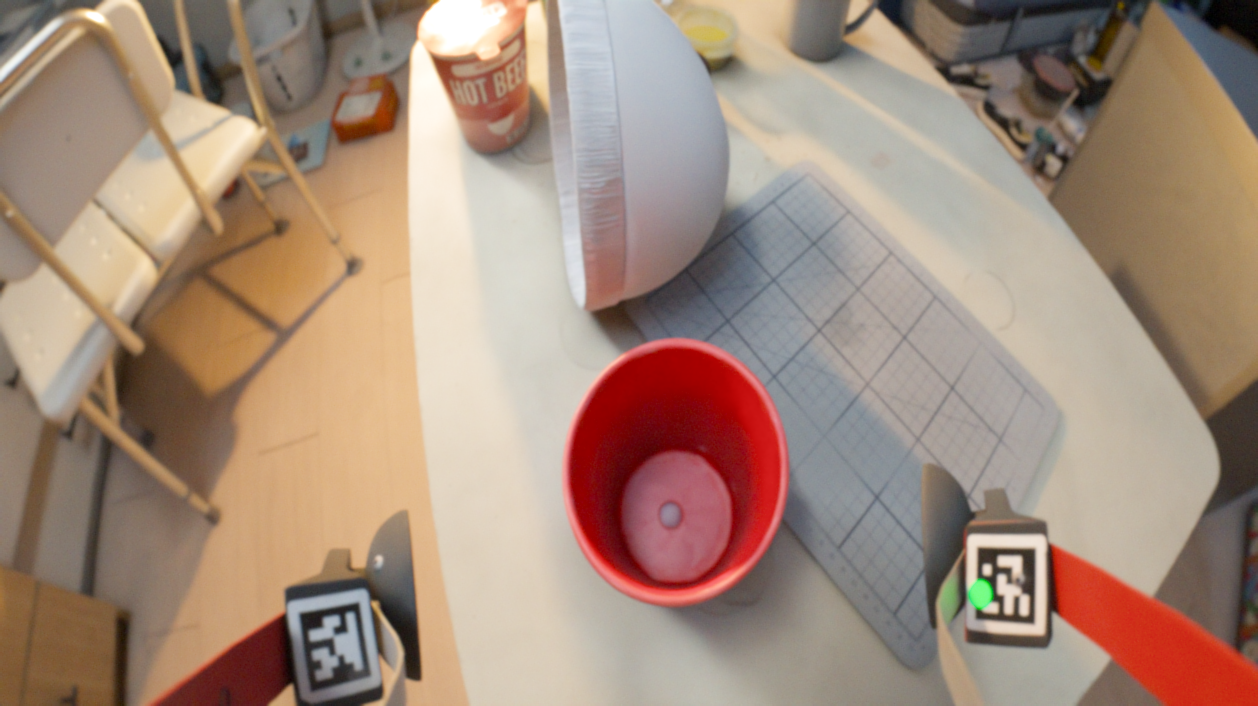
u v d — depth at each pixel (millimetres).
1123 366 371
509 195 422
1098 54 1871
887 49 610
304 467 873
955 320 384
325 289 1130
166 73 524
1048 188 1604
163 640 576
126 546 645
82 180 407
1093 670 234
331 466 889
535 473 296
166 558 669
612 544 243
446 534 265
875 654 249
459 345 338
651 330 359
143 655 541
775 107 519
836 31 550
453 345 338
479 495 282
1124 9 1654
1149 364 373
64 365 422
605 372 238
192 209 641
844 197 450
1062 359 372
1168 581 853
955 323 382
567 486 205
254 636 56
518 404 320
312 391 974
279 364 993
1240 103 559
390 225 1270
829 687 239
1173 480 309
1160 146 720
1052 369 366
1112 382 361
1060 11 2080
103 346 475
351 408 970
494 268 379
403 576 97
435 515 271
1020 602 84
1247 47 1884
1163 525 288
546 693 225
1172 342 646
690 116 274
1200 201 615
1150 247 728
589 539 197
